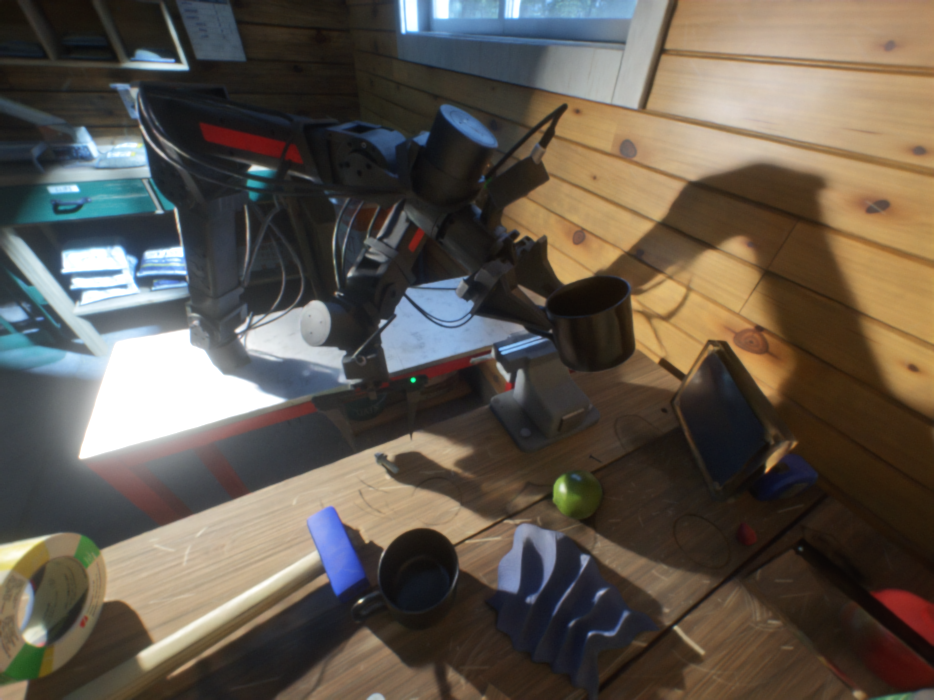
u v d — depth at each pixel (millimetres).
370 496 516
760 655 405
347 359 464
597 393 698
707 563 476
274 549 456
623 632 404
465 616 416
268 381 675
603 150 804
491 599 427
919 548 532
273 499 504
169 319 2233
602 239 883
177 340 745
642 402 688
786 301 584
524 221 1126
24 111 1469
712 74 583
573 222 950
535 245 409
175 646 355
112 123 1798
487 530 491
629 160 765
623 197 792
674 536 499
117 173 1567
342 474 539
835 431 580
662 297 780
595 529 500
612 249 860
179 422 595
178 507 698
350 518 491
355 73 2131
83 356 1951
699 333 730
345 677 370
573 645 393
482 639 401
